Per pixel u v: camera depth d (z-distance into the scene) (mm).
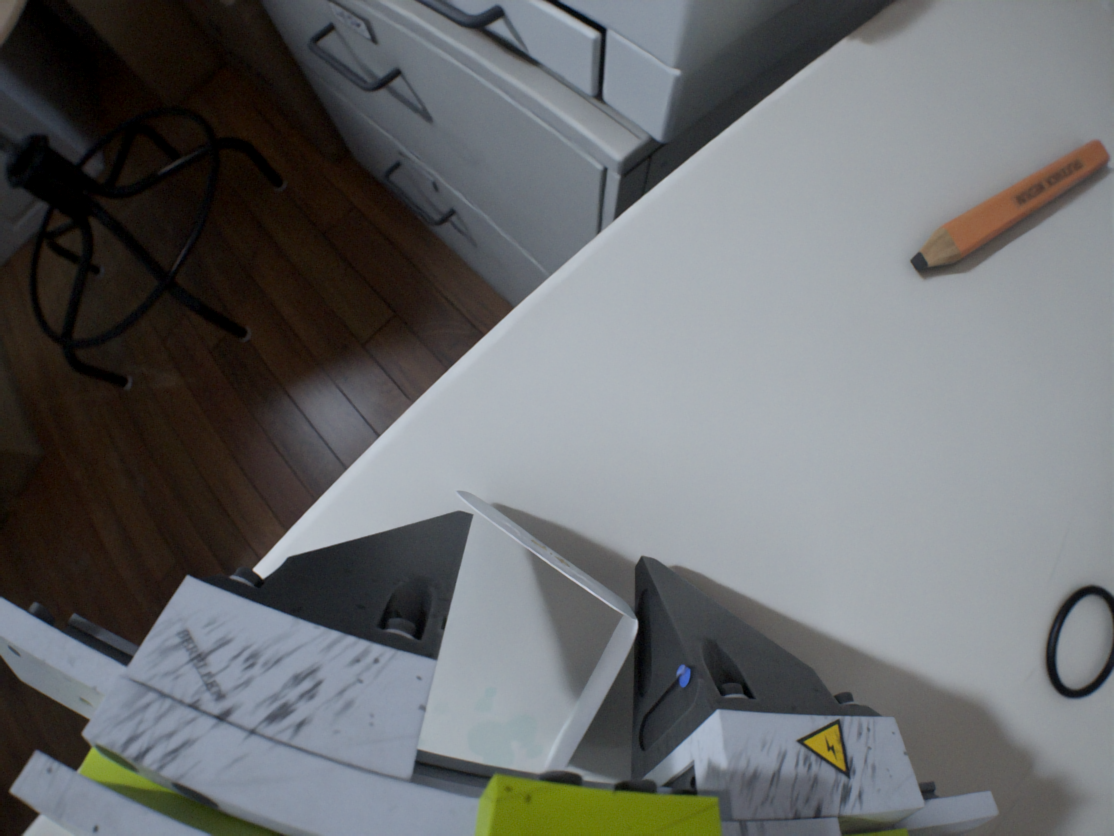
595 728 143
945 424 153
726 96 297
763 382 158
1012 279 160
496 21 299
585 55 270
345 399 925
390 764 58
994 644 140
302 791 50
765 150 170
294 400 929
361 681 67
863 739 77
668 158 352
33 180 563
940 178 168
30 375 971
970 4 186
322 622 75
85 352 970
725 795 66
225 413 930
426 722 145
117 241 1013
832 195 167
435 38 334
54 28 929
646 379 159
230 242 990
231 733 53
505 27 299
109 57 1143
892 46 180
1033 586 142
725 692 87
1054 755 130
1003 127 172
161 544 895
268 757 52
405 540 112
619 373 159
